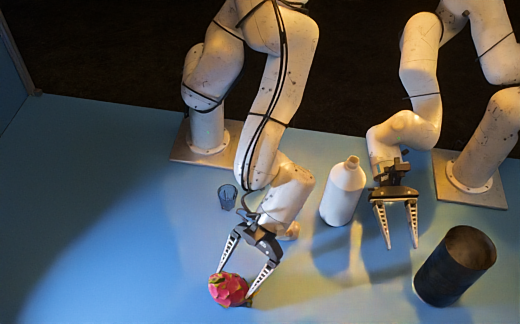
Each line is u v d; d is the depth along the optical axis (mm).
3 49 1245
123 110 1372
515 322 1002
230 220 1140
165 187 1197
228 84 984
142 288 1019
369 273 1063
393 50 3032
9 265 1041
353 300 1020
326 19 3233
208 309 994
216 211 1156
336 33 3130
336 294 1027
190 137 1285
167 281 1031
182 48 2961
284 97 827
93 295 1004
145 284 1025
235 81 973
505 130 1031
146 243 1090
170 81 2752
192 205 1164
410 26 1091
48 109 1362
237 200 1180
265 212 890
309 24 801
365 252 1098
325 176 1241
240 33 965
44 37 2979
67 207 1146
